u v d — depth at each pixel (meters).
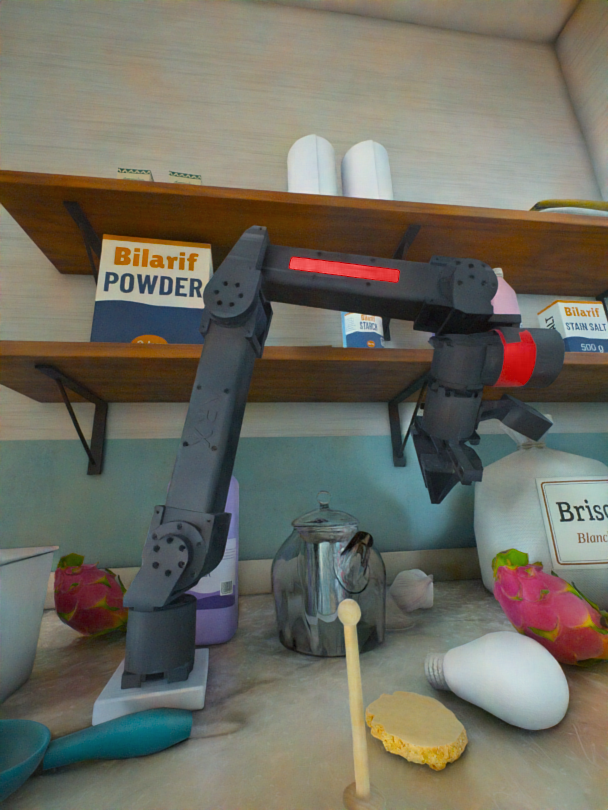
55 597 0.452
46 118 0.870
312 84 1.016
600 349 0.708
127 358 0.502
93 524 0.646
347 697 0.293
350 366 0.564
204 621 0.417
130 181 0.575
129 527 0.653
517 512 0.515
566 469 0.518
